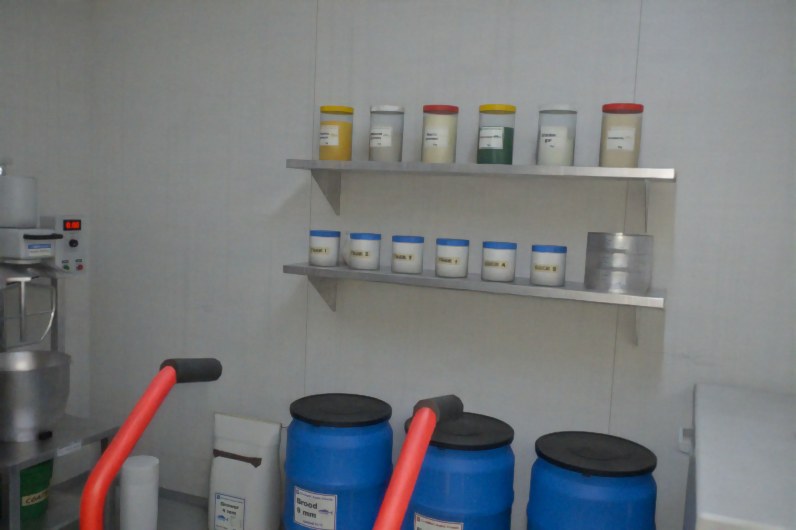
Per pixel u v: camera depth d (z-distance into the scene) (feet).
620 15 7.770
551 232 8.223
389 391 9.155
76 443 8.634
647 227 7.822
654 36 7.655
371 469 8.168
